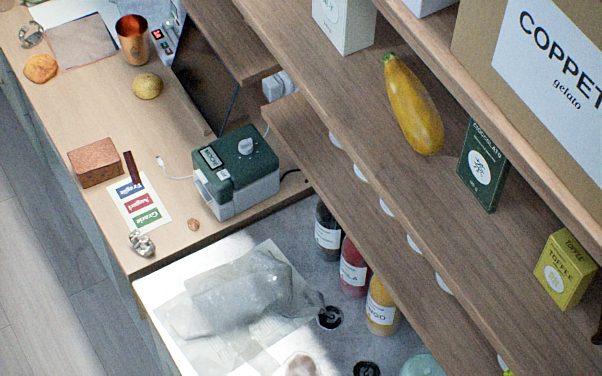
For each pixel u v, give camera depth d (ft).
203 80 7.034
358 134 4.040
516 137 2.812
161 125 7.175
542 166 2.755
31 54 7.550
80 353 9.307
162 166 6.945
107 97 7.318
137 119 7.204
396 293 4.724
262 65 5.538
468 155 3.765
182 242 6.611
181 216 6.729
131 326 9.474
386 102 4.138
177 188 6.861
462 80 2.932
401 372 5.896
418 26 3.055
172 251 6.570
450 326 4.628
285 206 6.908
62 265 9.847
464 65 2.946
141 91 7.241
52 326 9.463
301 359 6.137
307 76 4.214
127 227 6.673
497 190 3.671
